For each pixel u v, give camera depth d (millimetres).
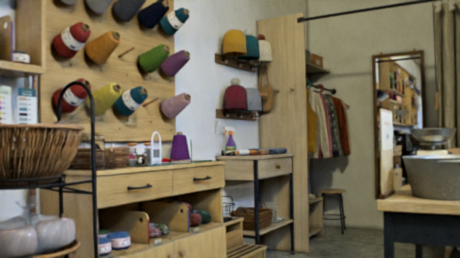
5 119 1704
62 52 2037
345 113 4521
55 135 1186
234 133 3570
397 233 1541
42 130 1151
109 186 1884
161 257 2167
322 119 3890
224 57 3425
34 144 1147
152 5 2510
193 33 3107
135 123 2549
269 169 3328
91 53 2193
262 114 3733
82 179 1869
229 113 3377
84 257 1871
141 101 2351
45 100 2030
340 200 4833
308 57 4384
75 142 1269
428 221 1488
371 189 4661
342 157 4817
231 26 3559
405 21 4462
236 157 3227
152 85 2682
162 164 2272
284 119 3812
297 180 3758
